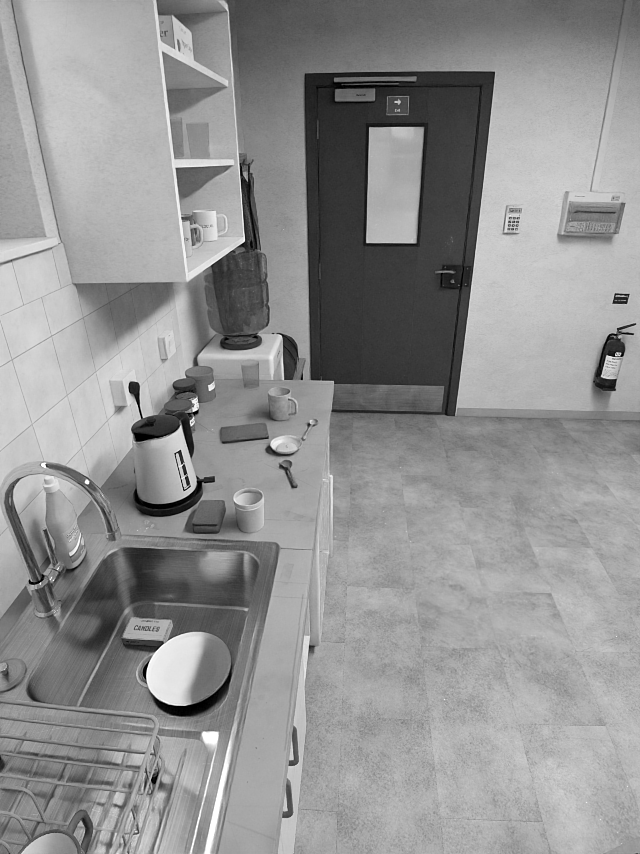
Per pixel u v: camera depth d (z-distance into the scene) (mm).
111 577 1144
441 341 3427
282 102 2813
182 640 1106
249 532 1192
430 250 3147
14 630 935
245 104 2831
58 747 747
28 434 1048
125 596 1191
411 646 1945
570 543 2449
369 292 3305
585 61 2599
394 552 2420
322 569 1901
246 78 2766
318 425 1670
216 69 1503
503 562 2345
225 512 1264
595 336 3326
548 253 3098
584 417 3611
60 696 930
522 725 1650
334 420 3646
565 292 3204
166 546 1150
